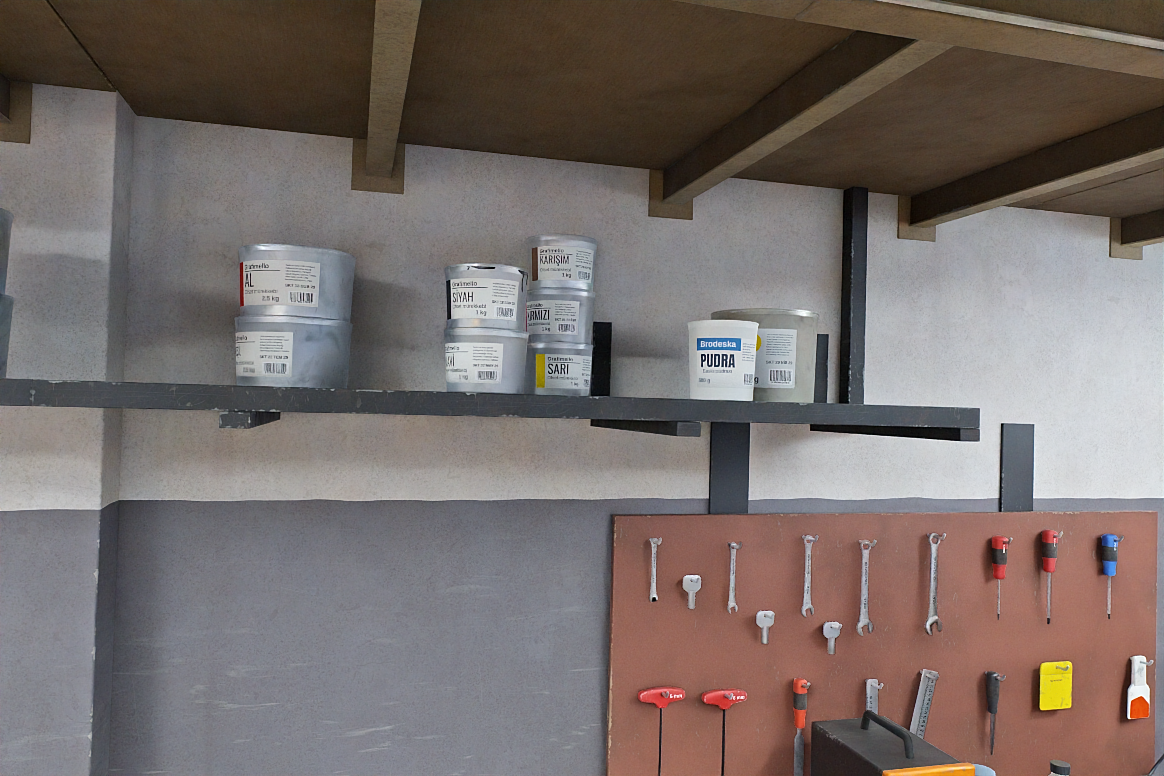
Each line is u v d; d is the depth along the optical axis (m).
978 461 2.003
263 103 1.455
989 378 2.014
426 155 1.677
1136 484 2.124
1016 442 2.019
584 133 1.568
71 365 1.402
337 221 1.631
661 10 1.073
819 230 1.902
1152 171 1.712
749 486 1.848
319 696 1.610
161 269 1.549
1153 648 2.095
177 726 1.546
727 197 1.844
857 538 1.884
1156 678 2.132
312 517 1.612
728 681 1.799
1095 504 2.090
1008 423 2.015
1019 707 1.990
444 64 1.264
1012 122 1.447
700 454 1.819
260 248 1.386
